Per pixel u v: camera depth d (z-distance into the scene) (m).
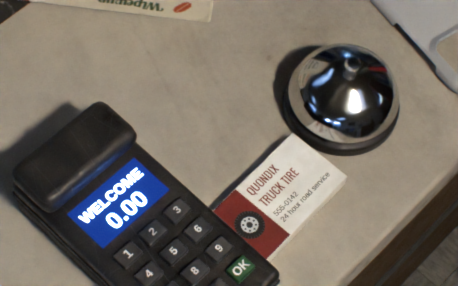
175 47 0.801
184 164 0.753
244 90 0.786
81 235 0.682
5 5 0.807
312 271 0.720
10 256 0.710
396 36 0.820
